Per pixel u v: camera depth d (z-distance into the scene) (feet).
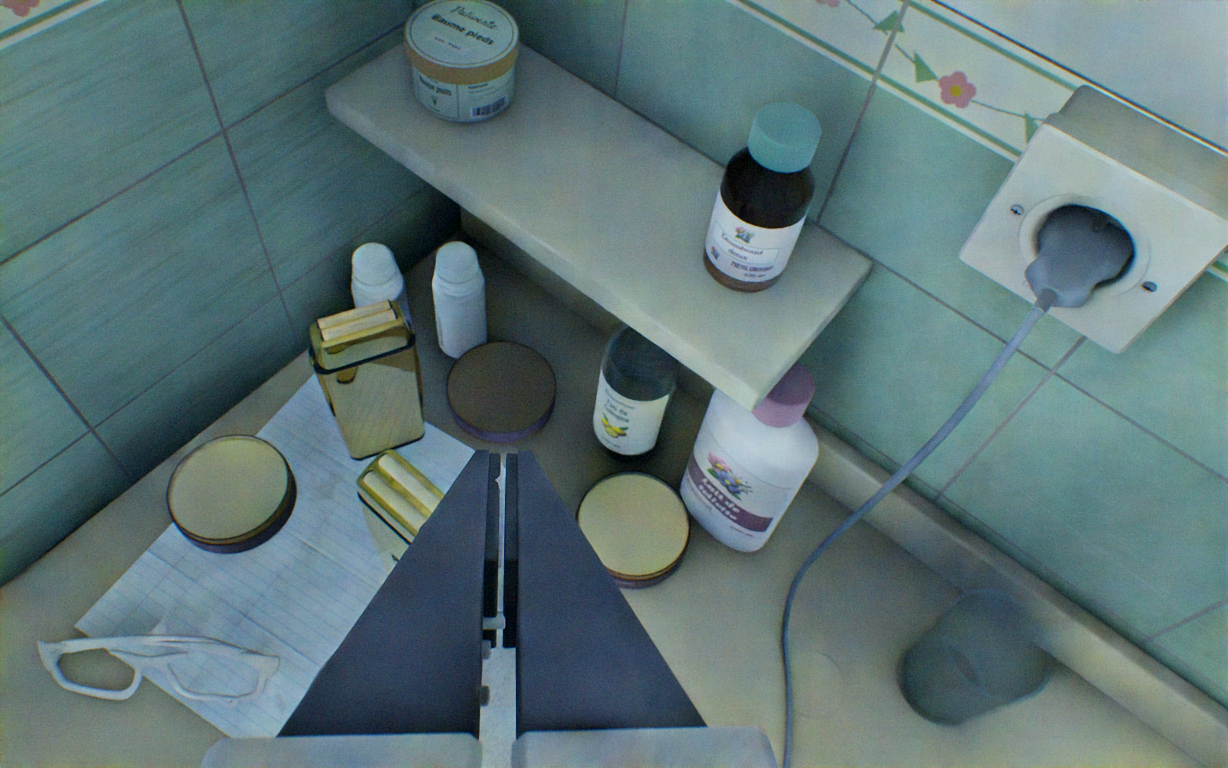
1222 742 1.816
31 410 1.706
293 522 2.000
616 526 2.011
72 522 1.984
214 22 1.528
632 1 1.637
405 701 0.321
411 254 2.450
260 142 1.772
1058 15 1.179
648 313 1.545
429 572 0.396
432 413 2.185
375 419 1.966
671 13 1.596
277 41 1.659
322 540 1.984
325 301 2.259
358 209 2.148
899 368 1.803
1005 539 1.930
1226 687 1.784
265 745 0.284
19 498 1.814
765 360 1.515
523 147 1.732
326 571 1.948
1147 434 1.516
